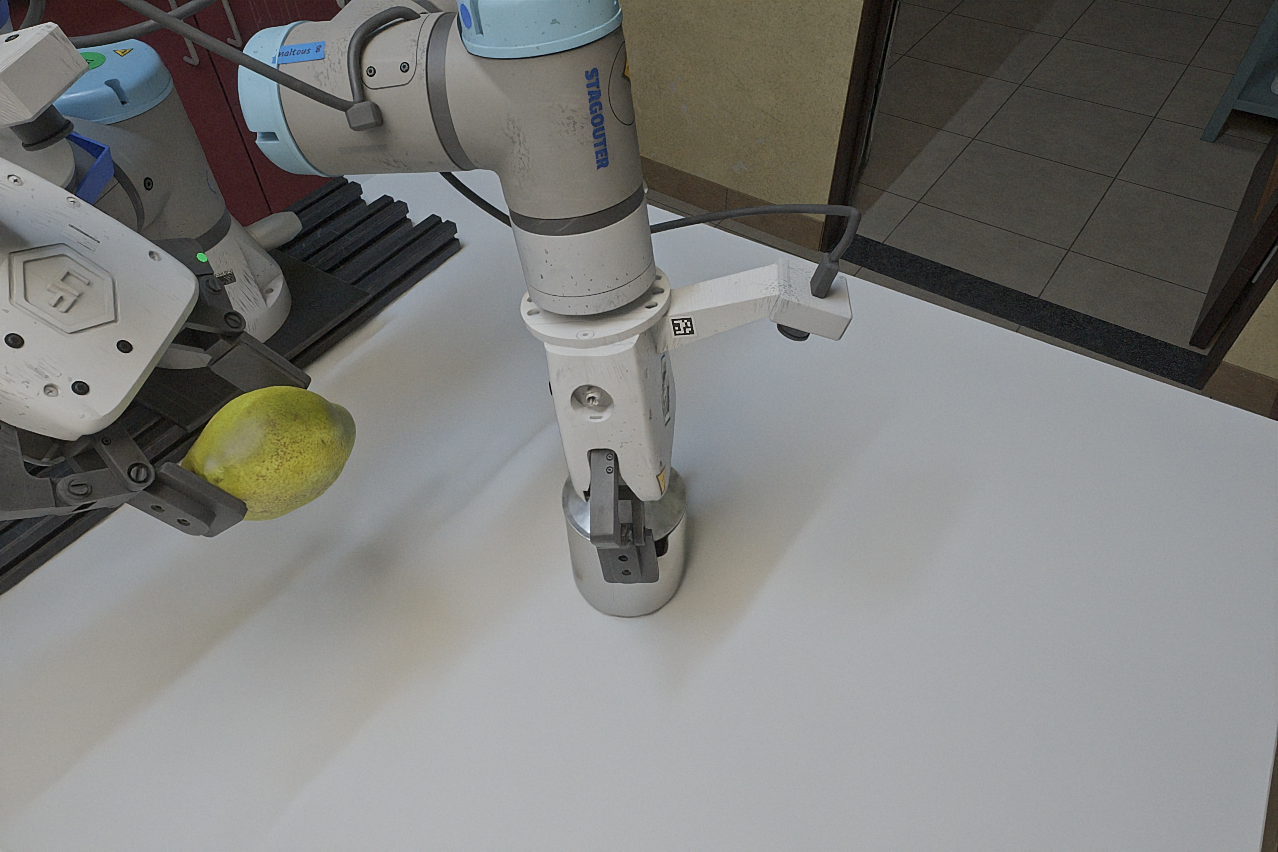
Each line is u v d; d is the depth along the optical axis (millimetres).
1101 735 499
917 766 487
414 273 783
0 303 332
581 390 418
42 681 532
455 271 803
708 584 569
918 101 2768
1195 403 673
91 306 358
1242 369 1793
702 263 805
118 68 553
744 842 462
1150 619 548
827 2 1837
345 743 501
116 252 375
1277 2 2286
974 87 2821
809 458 641
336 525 607
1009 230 2288
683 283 786
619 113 352
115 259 373
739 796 477
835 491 620
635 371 402
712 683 522
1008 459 638
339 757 496
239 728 509
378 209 824
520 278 794
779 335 735
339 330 732
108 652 544
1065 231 2279
